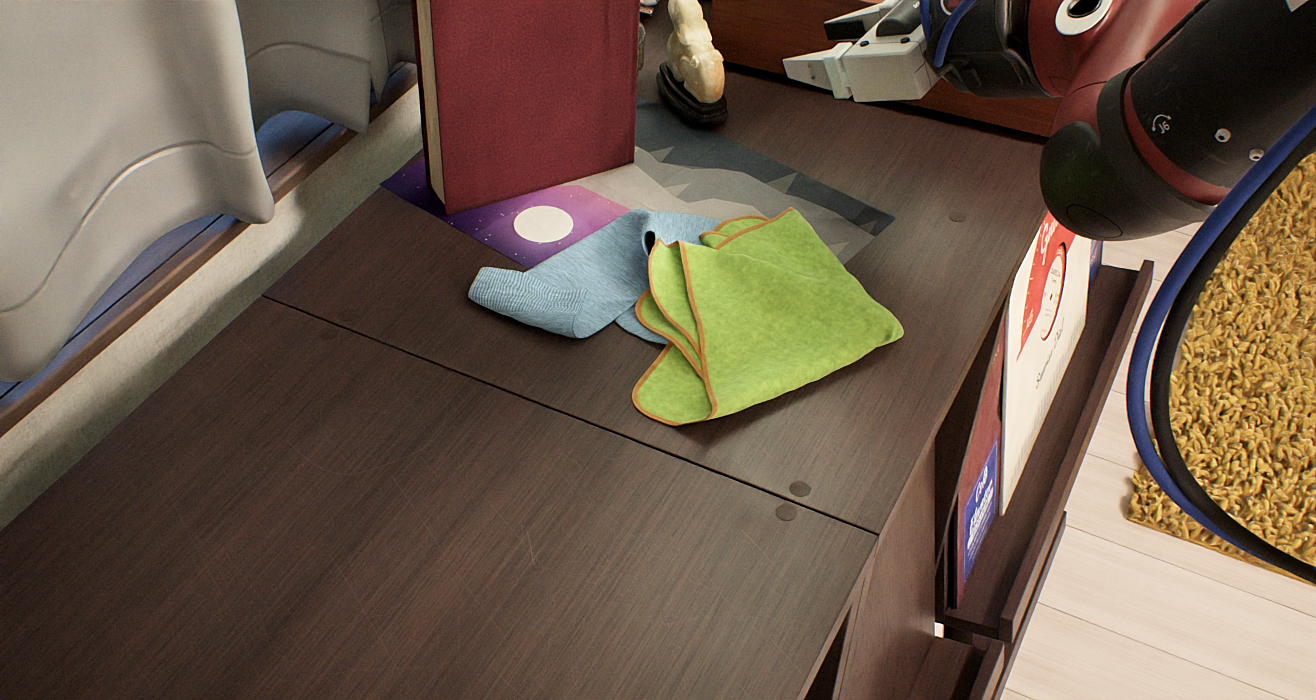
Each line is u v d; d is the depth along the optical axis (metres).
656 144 1.079
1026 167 1.078
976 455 1.261
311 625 0.752
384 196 1.020
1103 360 1.535
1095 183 0.753
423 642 0.747
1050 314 1.425
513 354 0.907
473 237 0.990
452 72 0.933
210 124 0.903
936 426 0.887
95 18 0.835
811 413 0.880
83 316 0.877
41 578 0.766
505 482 0.829
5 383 0.849
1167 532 1.991
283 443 0.844
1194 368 2.224
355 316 0.926
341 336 0.913
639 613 0.766
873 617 1.090
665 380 0.894
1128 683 1.812
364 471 0.831
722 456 0.851
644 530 0.807
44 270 0.814
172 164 0.918
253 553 0.784
